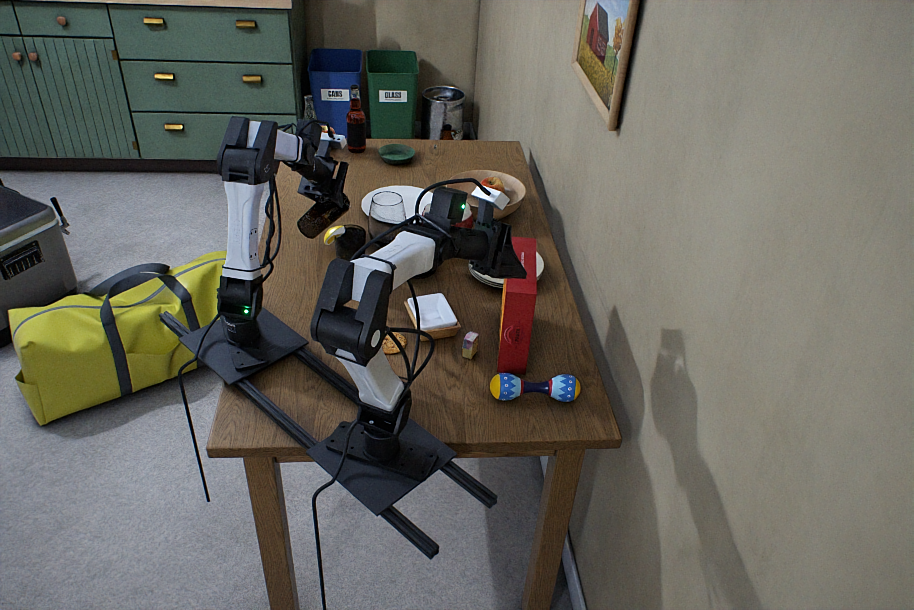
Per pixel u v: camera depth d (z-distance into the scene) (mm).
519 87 2784
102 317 2329
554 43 2197
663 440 1339
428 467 1308
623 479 1570
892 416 729
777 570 947
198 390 2548
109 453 2303
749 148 1015
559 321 1734
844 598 808
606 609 1699
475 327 1699
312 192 1837
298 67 3619
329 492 2226
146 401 2493
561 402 1513
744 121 1029
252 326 1538
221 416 1431
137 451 2315
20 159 3728
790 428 915
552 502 1622
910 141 702
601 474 1733
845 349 804
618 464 1604
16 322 2300
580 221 1910
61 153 3644
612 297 1640
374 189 2212
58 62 3383
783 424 931
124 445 2332
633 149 1495
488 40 3632
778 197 940
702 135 1166
